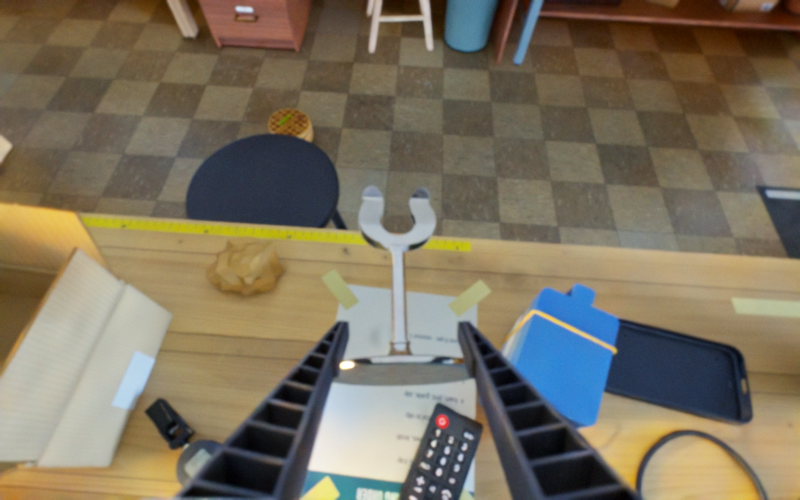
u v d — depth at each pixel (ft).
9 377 0.788
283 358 1.313
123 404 1.176
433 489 1.084
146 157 5.520
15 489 1.126
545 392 0.947
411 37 6.901
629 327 1.374
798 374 1.317
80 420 1.024
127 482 1.138
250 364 1.302
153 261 1.475
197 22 7.002
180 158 5.521
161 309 1.304
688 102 6.234
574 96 6.256
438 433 1.151
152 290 1.420
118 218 1.562
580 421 0.917
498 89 6.304
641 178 5.489
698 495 1.147
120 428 1.180
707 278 1.480
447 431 1.159
